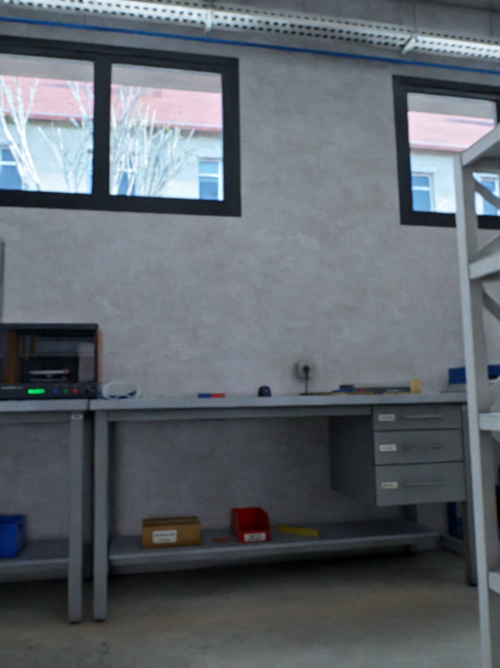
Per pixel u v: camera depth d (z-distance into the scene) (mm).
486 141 1255
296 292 3377
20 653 2037
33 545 2817
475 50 3645
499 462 3515
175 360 3187
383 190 3572
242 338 3279
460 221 1349
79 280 3132
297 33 3450
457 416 2751
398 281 3519
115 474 3051
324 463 3290
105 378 3099
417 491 2665
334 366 3371
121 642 2123
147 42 3373
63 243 3138
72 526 2344
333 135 3547
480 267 1276
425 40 3537
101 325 3128
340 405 2642
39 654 2027
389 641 2085
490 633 1227
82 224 3171
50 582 2866
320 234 3451
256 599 2568
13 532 2602
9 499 2931
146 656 2001
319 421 3313
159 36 3318
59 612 2444
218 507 3140
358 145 3574
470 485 2723
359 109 3605
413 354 3482
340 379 3369
